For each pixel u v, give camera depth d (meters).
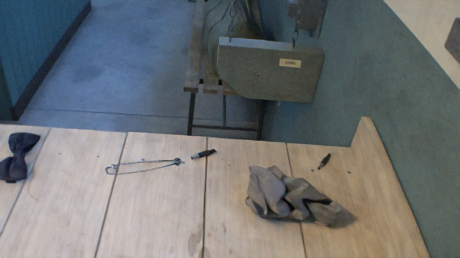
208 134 2.107
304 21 1.104
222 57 1.036
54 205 0.583
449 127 0.475
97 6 3.279
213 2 1.859
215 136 2.101
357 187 0.681
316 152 0.742
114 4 3.336
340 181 0.688
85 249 0.532
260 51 1.025
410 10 0.583
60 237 0.542
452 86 0.471
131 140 0.715
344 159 0.734
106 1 3.378
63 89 2.294
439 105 0.500
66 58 2.570
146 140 0.719
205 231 0.580
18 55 1.973
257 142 0.746
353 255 0.571
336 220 0.620
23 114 2.081
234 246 0.565
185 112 2.233
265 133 1.924
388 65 0.661
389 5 0.658
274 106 1.731
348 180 0.692
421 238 0.509
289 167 0.703
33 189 0.602
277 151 0.732
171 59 2.672
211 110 2.272
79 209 0.584
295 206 0.578
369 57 0.744
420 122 0.548
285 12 1.595
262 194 0.576
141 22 3.087
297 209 0.580
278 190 0.582
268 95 1.116
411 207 0.558
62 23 2.587
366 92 0.753
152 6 3.359
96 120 2.103
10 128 0.705
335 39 0.953
